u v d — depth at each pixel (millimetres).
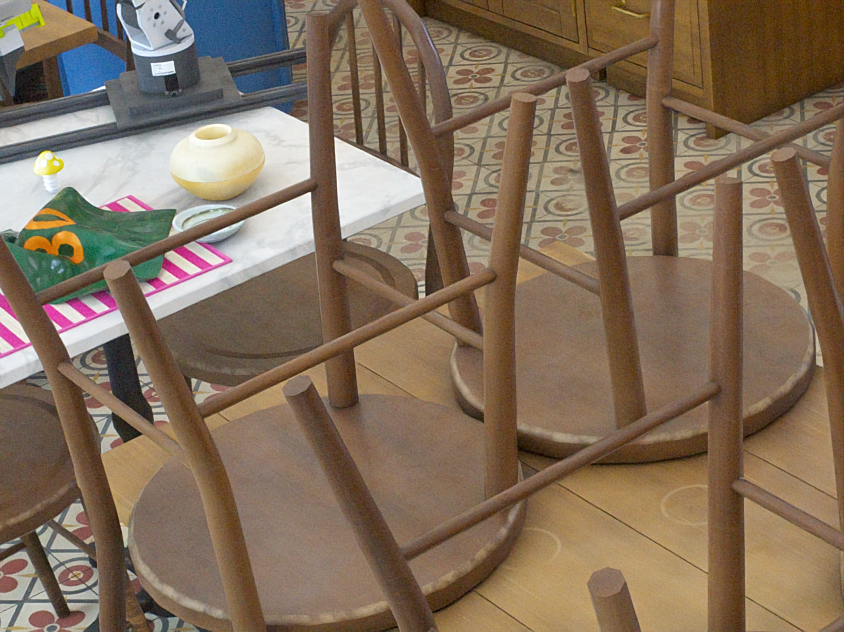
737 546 1830
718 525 1823
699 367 2299
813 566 2022
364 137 4843
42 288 2677
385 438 2248
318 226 2225
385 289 2173
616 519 2132
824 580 2001
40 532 3586
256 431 2290
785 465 2177
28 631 3342
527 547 2106
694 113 2422
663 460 2212
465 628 2004
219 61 3255
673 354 2329
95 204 2920
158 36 3092
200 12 4675
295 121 3087
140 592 3244
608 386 2287
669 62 2451
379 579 1610
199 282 2681
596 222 2051
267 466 2227
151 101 3109
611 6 4729
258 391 1864
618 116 4785
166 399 1796
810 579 2005
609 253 2071
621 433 1721
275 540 2107
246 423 2307
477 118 2312
